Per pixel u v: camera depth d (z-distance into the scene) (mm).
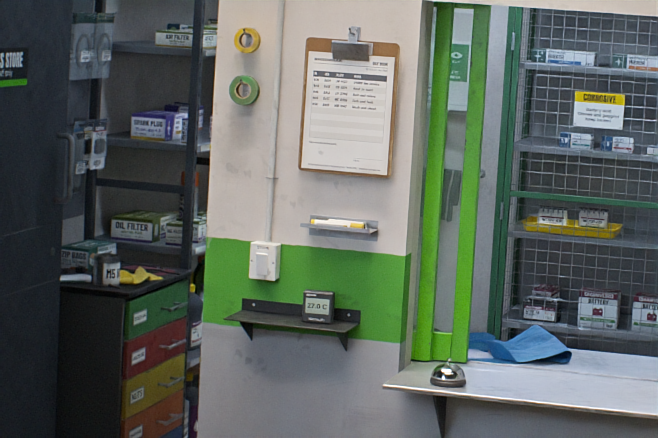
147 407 5900
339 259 4352
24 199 5300
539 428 4287
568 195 7447
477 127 4428
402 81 4291
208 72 7381
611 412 4088
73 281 5746
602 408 4093
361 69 4284
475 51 4415
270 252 4341
